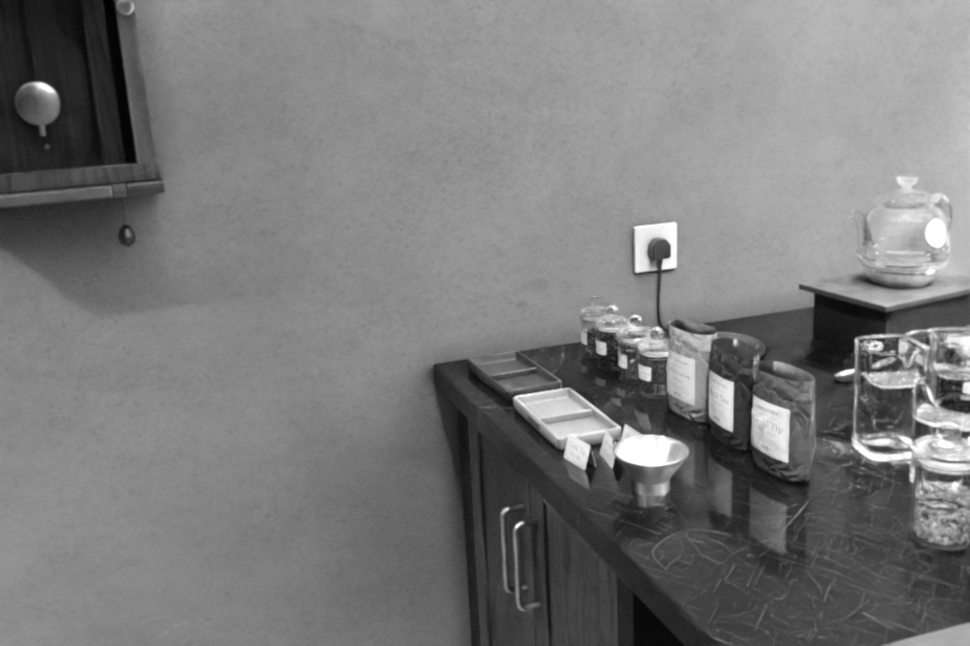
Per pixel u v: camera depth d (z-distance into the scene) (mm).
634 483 1297
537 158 1818
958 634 965
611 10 1794
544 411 1571
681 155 1906
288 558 1854
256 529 1821
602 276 1915
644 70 1841
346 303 1772
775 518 1213
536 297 1883
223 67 1615
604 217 1887
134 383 1691
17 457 1660
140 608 1788
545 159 1823
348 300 1772
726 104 1910
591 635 1411
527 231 1846
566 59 1790
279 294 1731
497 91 1765
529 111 1792
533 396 1607
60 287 1618
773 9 1893
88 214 1605
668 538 1179
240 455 1778
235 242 1687
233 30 1606
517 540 1537
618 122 1850
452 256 1812
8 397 1633
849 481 1298
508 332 1882
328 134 1692
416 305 1813
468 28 1723
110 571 1755
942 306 1779
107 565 1751
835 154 2012
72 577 1737
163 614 1804
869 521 1194
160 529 1765
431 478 1905
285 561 1853
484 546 1844
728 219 1971
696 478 1329
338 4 1647
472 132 1769
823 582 1071
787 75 1936
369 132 1713
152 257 1651
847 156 2022
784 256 2032
